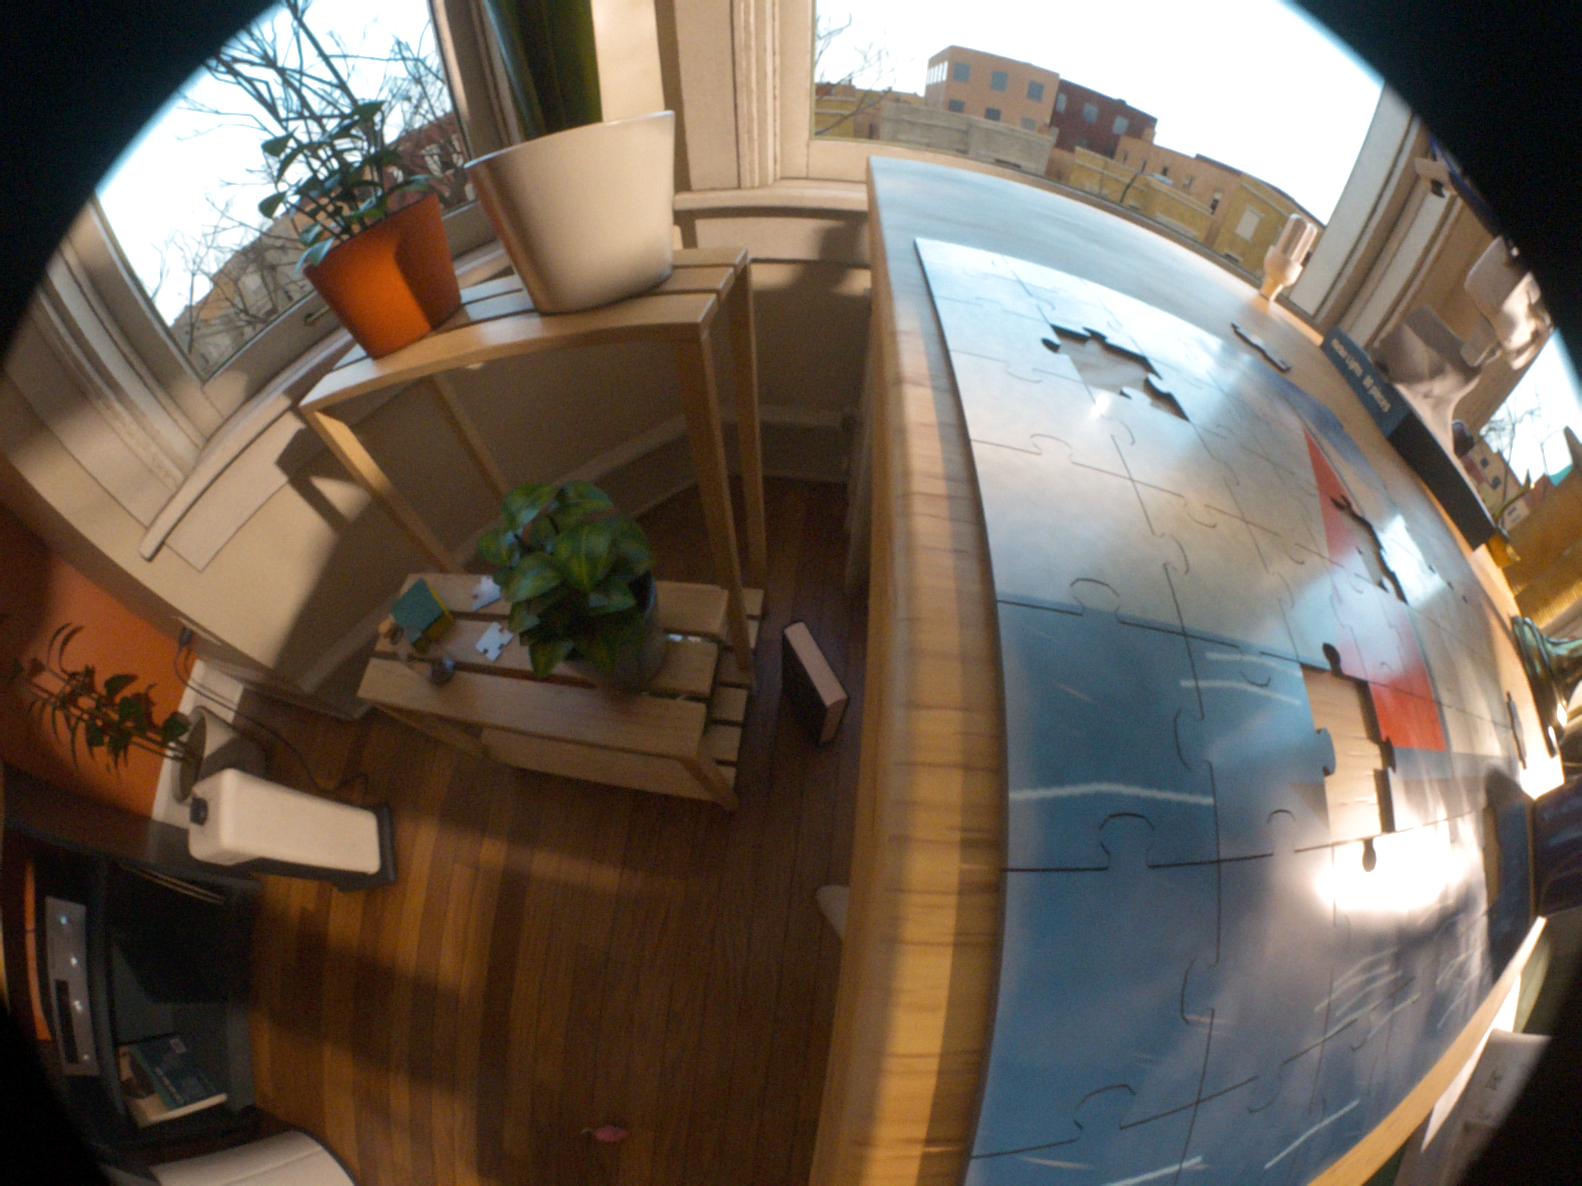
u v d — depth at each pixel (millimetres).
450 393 464
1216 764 52
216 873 515
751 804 772
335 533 550
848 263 596
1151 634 60
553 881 711
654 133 162
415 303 246
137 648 463
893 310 104
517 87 112
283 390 317
